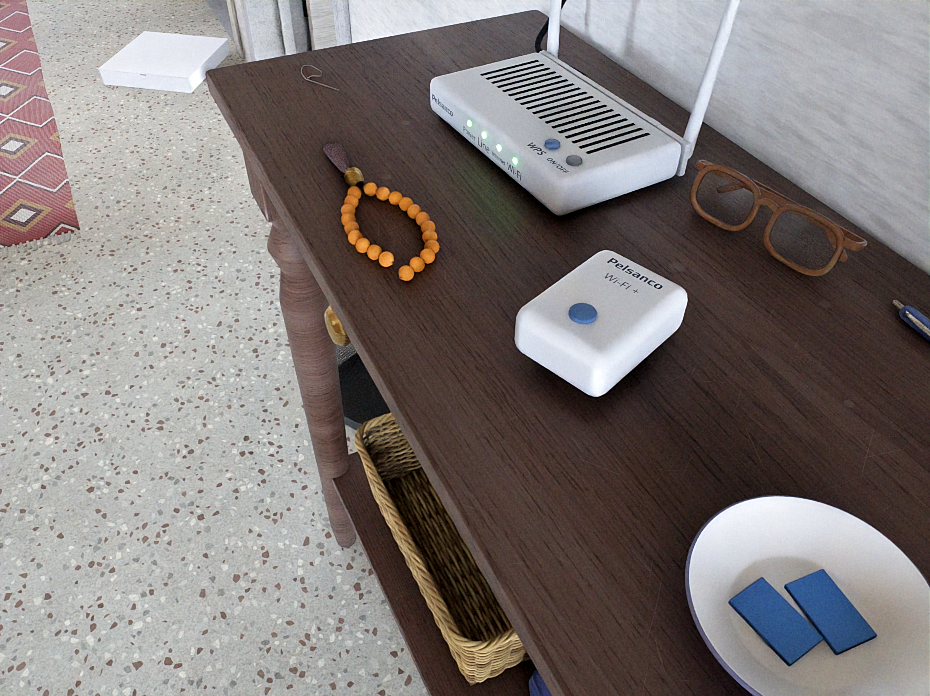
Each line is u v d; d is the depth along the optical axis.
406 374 0.466
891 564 0.353
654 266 0.544
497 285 0.528
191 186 2.080
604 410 0.447
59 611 1.205
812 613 0.346
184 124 2.326
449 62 0.783
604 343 0.420
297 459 1.422
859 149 0.577
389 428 1.080
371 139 0.670
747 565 0.366
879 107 0.551
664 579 0.370
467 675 0.910
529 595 0.363
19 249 1.873
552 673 0.339
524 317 0.440
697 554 0.353
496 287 0.526
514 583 0.367
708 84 0.570
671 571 0.373
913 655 0.326
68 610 1.206
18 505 1.345
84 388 1.545
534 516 0.395
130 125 2.318
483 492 0.405
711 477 0.413
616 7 0.781
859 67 0.556
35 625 1.188
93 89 2.486
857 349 0.485
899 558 0.353
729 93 0.678
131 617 1.199
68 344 1.636
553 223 0.581
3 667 1.141
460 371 0.468
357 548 1.290
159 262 1.841
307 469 1.406
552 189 0.566
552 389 0.458
